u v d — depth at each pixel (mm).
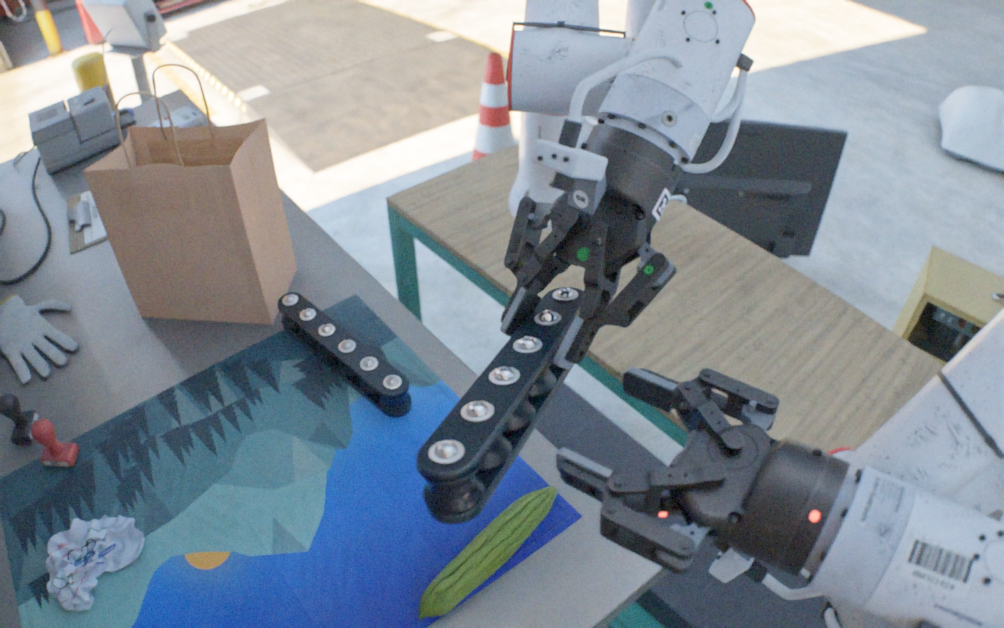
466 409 402
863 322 943
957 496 670
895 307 2236
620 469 1454
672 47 438
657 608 1247
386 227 2575
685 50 436
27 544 590
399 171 2897
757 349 902
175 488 662
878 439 408
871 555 292
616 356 894
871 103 3747
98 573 572
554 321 494
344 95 3407
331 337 782
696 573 1253
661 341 915
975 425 350
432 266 2392
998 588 257
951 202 2851
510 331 500
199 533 623
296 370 798
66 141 1192
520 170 1097
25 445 691
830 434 785
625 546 360
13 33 5605
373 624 561
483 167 1265
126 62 4397
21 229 1059
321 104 3332
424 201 1176
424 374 795
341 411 751
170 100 1464
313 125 3182
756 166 2090
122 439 708
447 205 1166
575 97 410
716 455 378
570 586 594
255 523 637
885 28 5314
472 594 587
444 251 1108
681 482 360
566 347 466
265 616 560
